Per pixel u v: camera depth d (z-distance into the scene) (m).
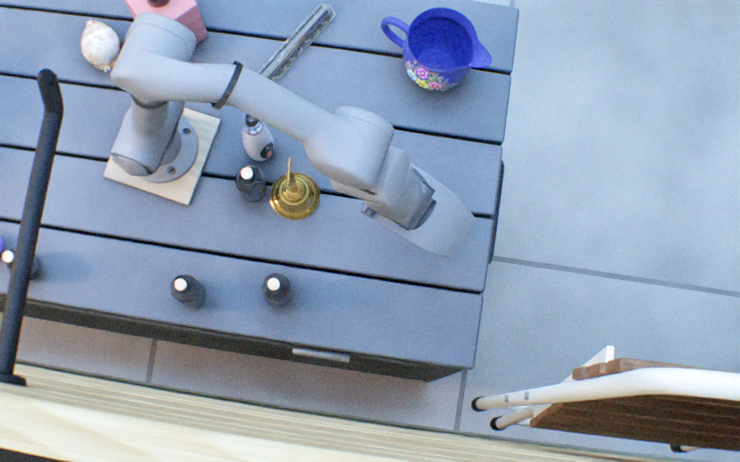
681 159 2.027
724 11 2.091
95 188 1.414
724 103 2.053
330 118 1.005
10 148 1.423
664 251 1.991
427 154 1.438
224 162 1.427
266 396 1.915
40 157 0.449
